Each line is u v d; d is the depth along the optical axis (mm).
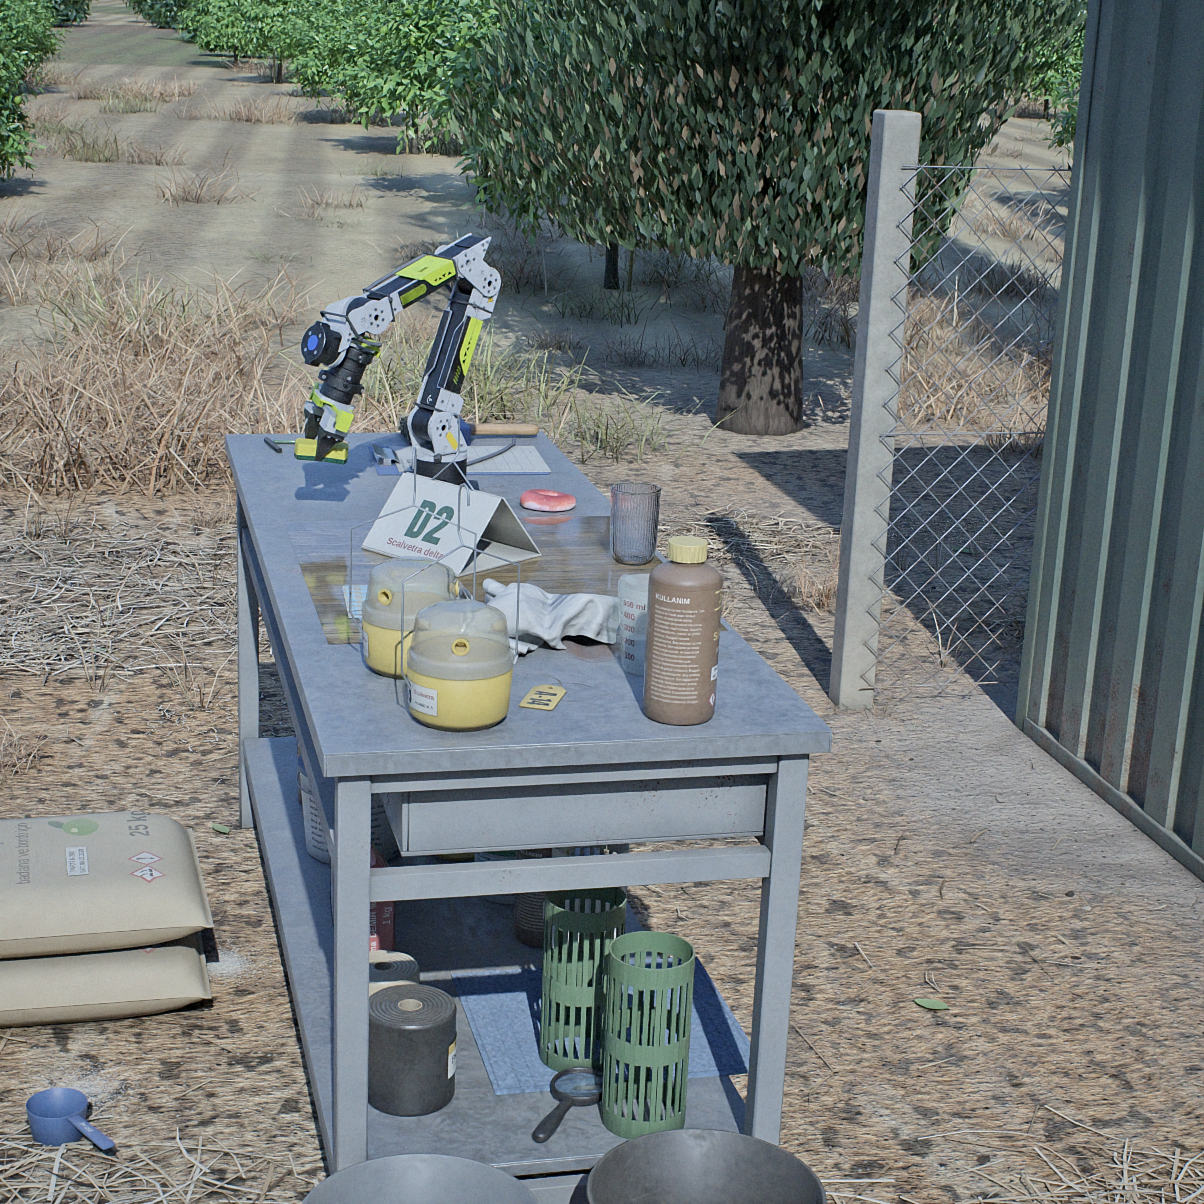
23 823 3660
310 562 3245
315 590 3102
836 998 3671
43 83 28060
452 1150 2784
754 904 4033
